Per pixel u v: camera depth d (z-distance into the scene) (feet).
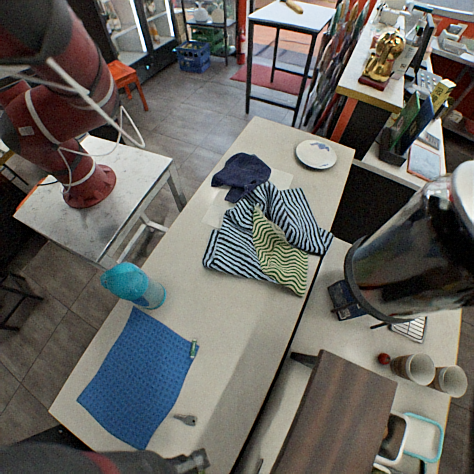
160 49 8.352
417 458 1.352
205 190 2.286
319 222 2.112
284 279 1.743
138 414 1.420
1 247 4.525
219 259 1.825
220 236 1.962
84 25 5.999
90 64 0.839
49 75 0.689
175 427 1.390
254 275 1.815
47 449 0.368
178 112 7.608
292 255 1.901
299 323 1.860
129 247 4.742
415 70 3.129
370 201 3.444
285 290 1.824
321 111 6.113
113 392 1.479
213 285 1.845
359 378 1.053
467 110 6.859
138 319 1.717
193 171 6.298
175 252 1.978
